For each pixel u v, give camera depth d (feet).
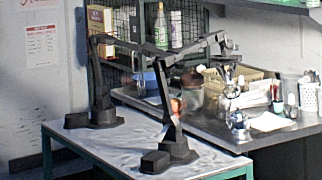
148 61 13.234
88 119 11.168
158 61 9.090
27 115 14.896
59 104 15.268
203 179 8.811
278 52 12.148
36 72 14.927
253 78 12.129
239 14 13.065
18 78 14.725
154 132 10.640
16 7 14.582
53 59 15.106
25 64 14.783
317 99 10.722
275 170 12.571
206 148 9.791
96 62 11.101
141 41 13.067
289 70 11.934
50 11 14.991
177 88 12.551
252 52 12.822
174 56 9.141
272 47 12.283
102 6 14.311
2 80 14.545
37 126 15.036
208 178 8.855
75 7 15.296
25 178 14.987
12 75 14.650
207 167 9.040
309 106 10.834
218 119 10.423
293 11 10.336
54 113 15.222
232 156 9.419
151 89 12.506
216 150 9.689
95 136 10.581
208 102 11.487
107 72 15.841
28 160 14.915
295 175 12.079
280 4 10.635
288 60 11.930
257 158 13.019
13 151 14.795
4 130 14.654
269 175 12.744
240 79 11.680
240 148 9.325
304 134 9.941
